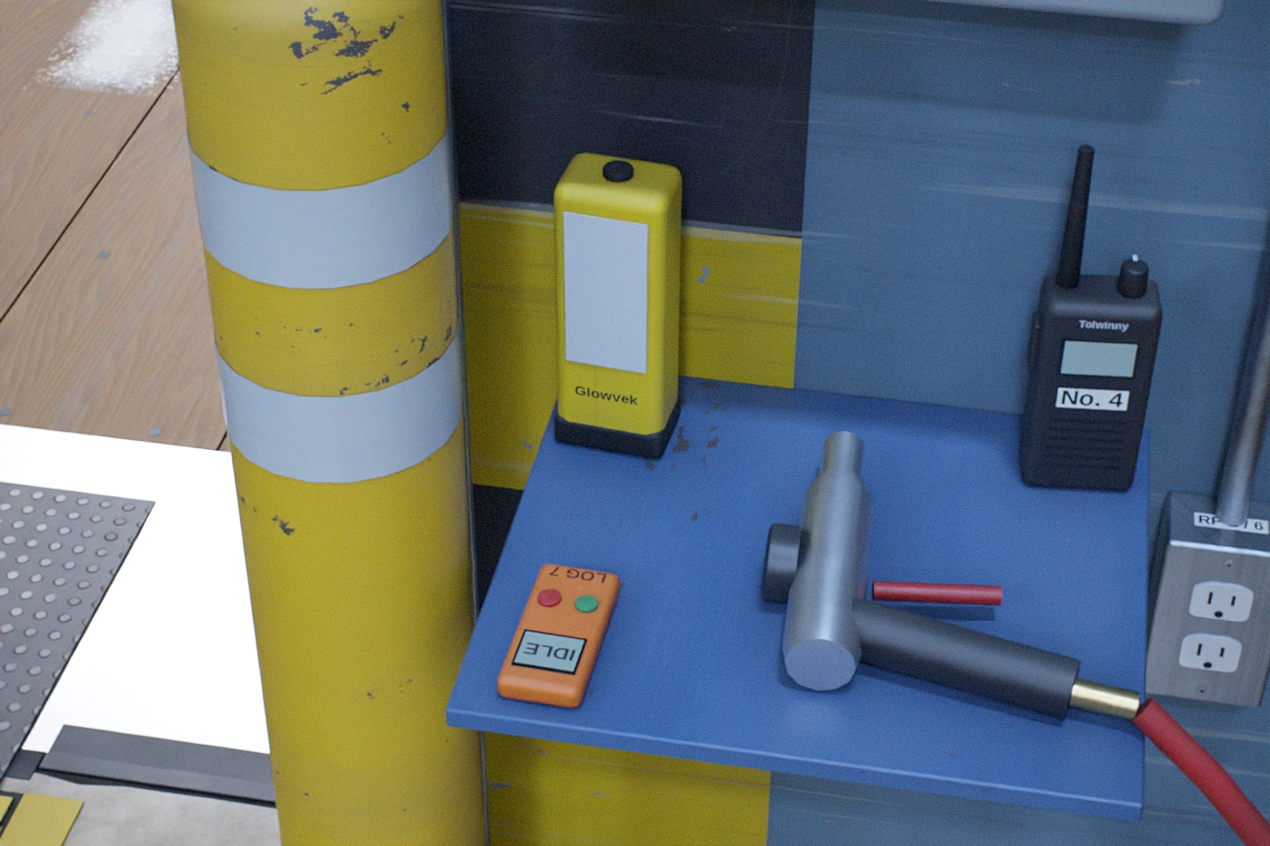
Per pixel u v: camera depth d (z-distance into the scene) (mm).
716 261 1265
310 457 1071
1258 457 1249
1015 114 1179
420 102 987
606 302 1195
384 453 1075
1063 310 1164
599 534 1204
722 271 1269
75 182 2800
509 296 1306
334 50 944
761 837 1537
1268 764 1415
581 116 1226
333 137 968
